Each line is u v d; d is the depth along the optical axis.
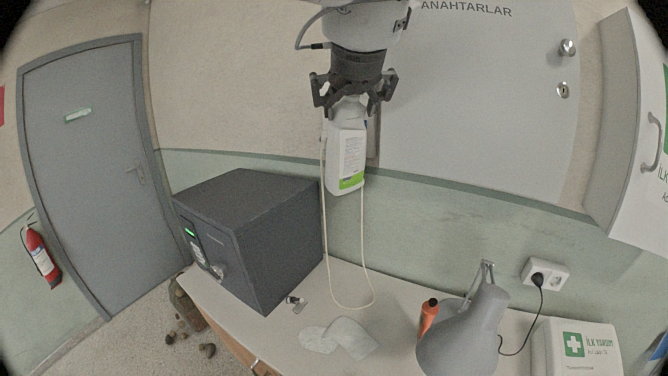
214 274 0.472
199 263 0.646
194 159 1.079
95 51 0.607
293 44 0.510
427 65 0.325
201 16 0.619
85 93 0.684
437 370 0.208
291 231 0.559
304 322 0.523
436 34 0.287
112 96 0.890
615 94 0.129
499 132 0.308
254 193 0.553
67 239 0.753
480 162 0.350
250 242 0.438
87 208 0.905
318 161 0.645
